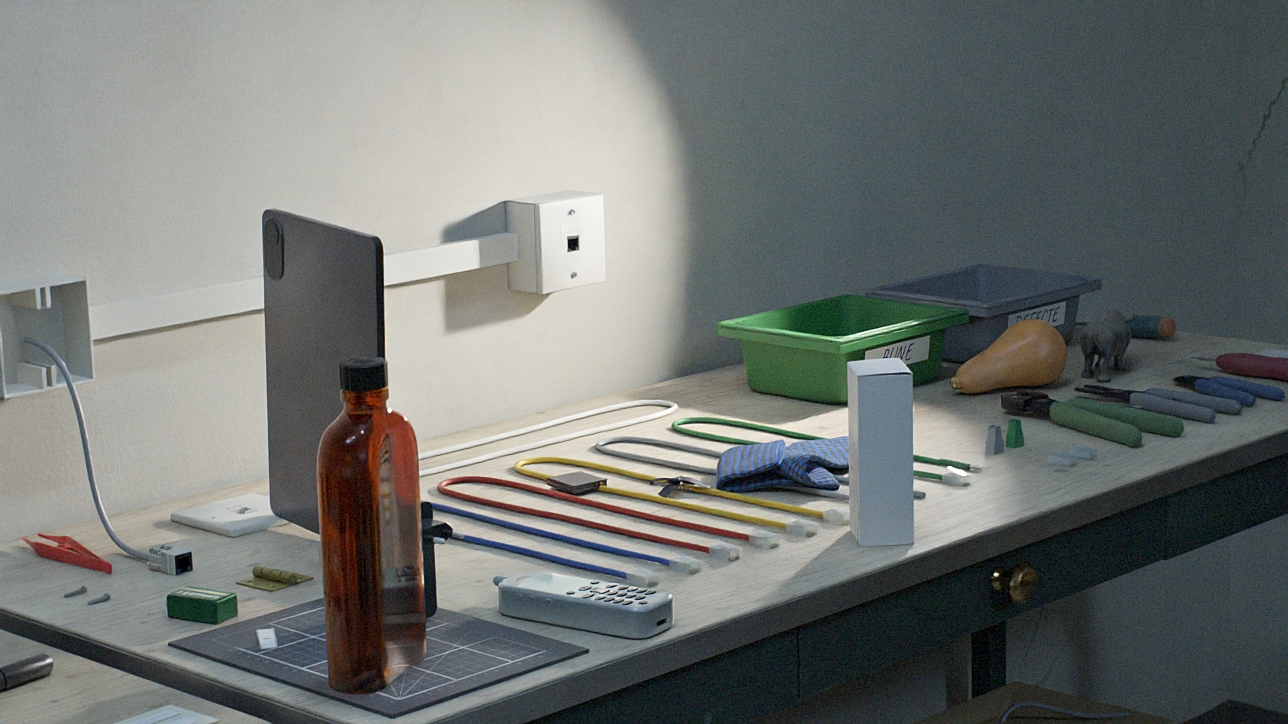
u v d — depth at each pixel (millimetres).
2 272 2104
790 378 2551
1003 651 3017
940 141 2959
